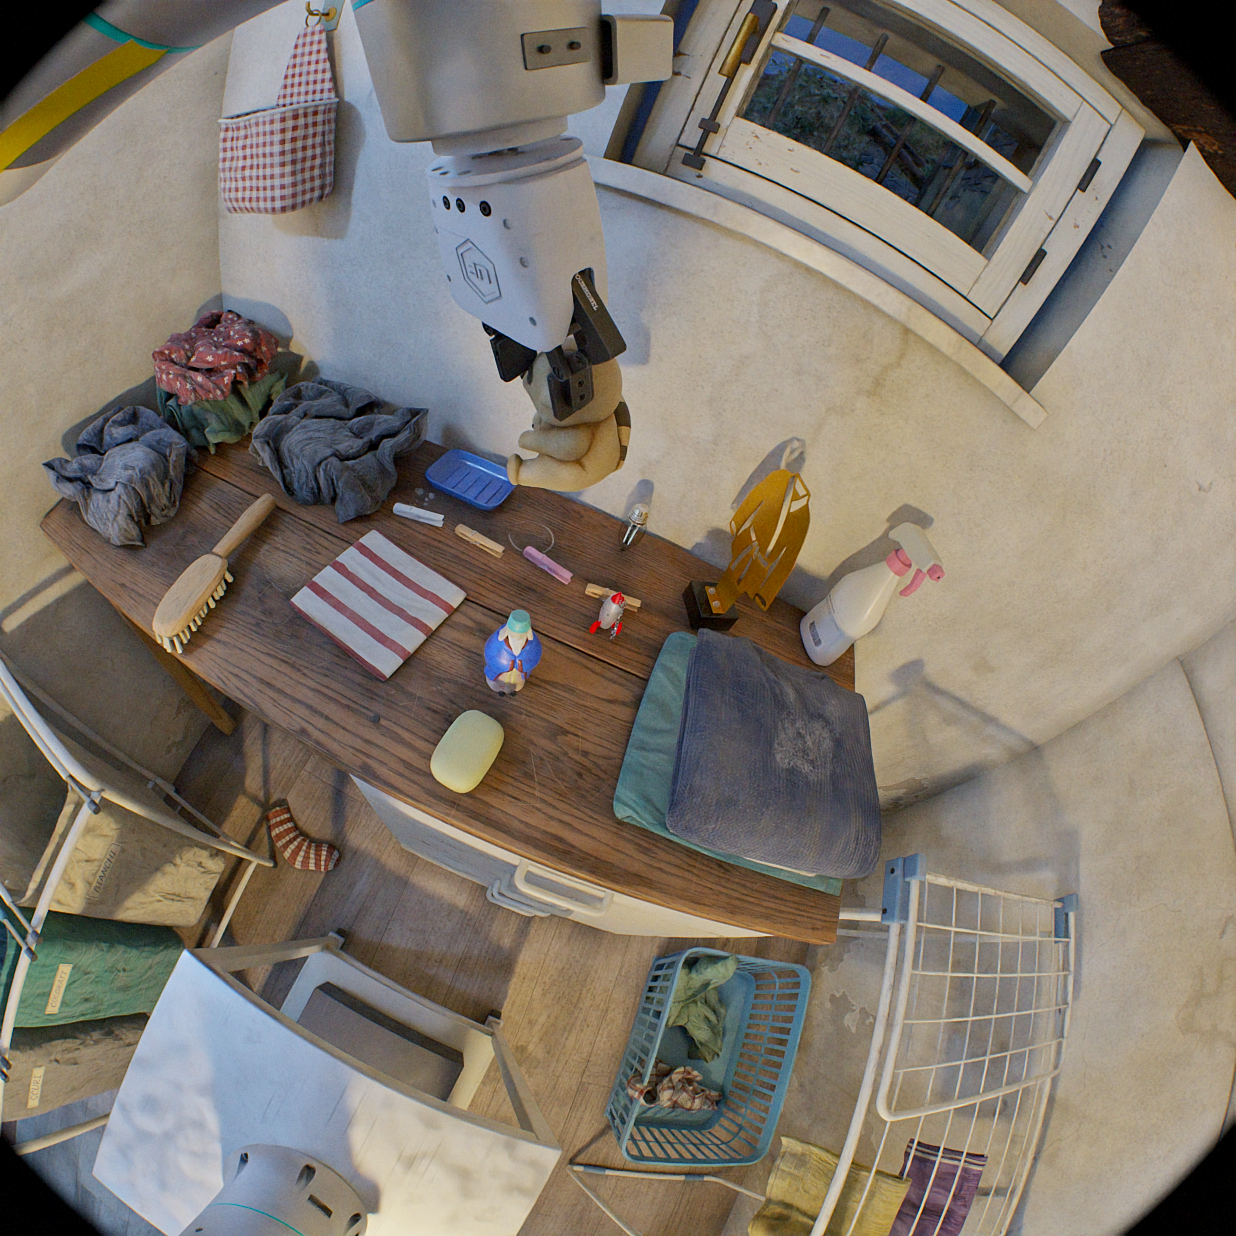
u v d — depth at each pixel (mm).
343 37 222
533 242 165
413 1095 292
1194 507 332
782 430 549
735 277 428
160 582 429
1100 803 571
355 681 462
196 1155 132
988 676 717
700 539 717
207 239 449
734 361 503
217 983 278
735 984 1097
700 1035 925
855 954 1016
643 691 566
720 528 691
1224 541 322
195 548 471
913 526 521
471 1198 222
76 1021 248
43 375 289
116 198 234
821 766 453
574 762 491
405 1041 603
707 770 414
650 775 489
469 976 947
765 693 504
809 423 530
